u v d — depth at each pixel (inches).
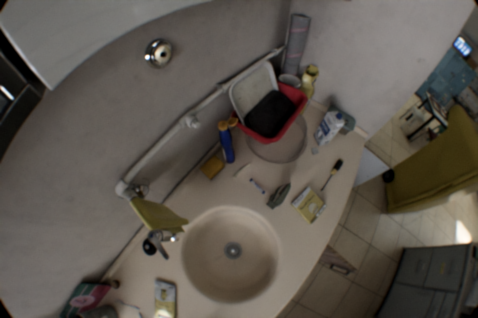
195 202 24.54
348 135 29.99
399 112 81.28
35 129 4.41
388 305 26.10
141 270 18.56
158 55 9.72
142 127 13.27
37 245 5.25
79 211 9.92
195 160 25.56
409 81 14.74
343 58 21.43
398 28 10.58
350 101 27.03
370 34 14.70
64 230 8.44
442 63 50.91
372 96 22.44
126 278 17.47
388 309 24.58
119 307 14.26
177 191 24.25
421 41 8.98
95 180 10.81
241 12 13.61
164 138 15.07
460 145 17.56
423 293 16.20
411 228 43.83
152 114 13.51
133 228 19.46
